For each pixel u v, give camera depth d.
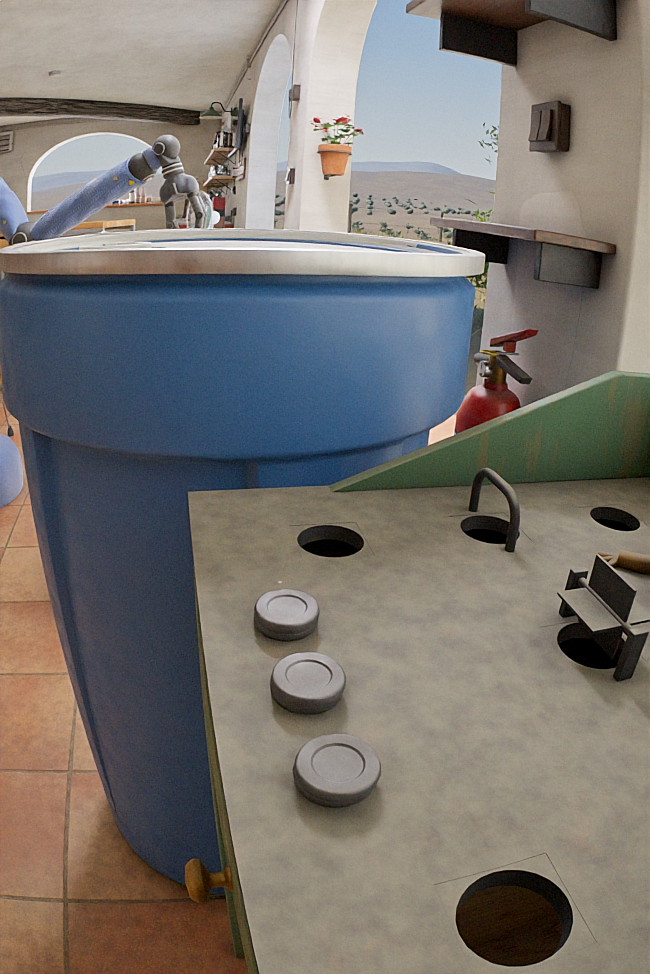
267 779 0.267
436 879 0.220
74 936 0.810
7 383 0.633
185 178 1.547
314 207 2.641
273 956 0.184
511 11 0.745
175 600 0.668
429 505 0.538
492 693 0.328
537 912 0.367
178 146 1.520
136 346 0.523
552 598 0.415
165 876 0.967
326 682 0.313
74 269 0.507
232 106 5.806
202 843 0.854
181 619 0.677
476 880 0.219
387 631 0.376
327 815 0.251
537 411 0.566
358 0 2.053
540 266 0.744
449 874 0.222
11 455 2.250
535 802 0.257
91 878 0.932
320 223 2.678
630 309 0.730
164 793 0.817
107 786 0.921
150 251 0.486
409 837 0.241
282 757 0.281
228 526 0.484
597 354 0.797
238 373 0.535
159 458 0.602
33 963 0.737
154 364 0.527
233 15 3.209
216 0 2.891
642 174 0.656
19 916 0.818
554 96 0.790
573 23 0.600
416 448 0.744
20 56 3.533
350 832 0.242
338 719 0.307
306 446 0.579
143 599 0.676
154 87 5.417
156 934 0.849
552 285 0.883
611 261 0.740
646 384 0.584
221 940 0.857
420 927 0.199
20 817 1.025
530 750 0.288
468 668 0.347
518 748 0.290
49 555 0.722
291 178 2.709
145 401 0.542
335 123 2.327
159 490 0.617
